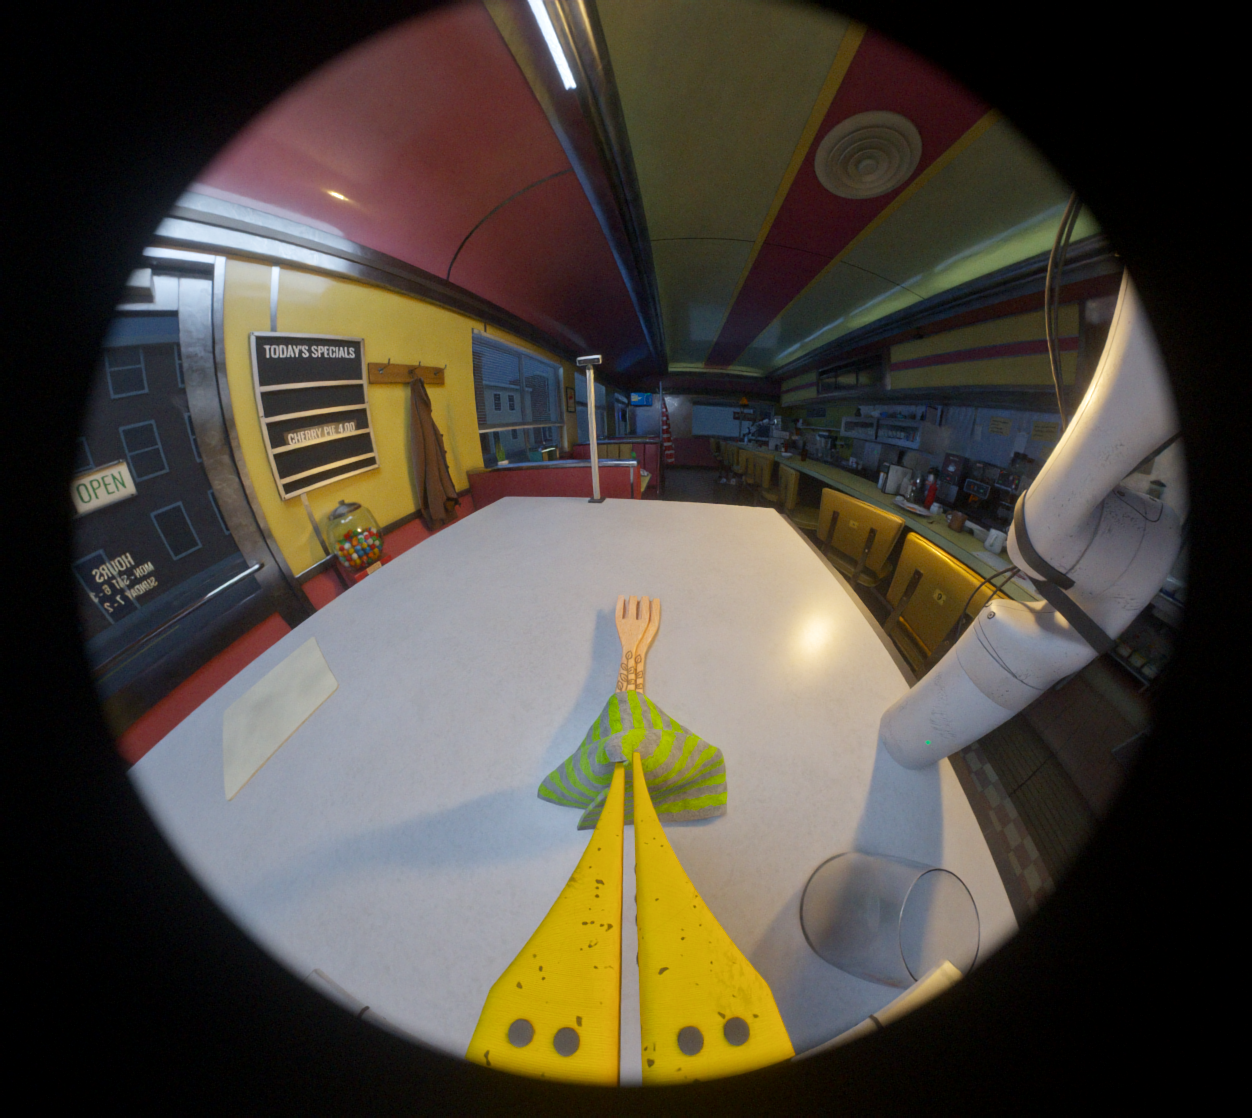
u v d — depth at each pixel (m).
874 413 2.053
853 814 0.066
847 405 2.867
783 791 0.114
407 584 0.421
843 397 2.546
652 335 2.644
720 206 0.586
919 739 0.075
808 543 0.574
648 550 0.575
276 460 0.237
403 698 0.187
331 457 0.441
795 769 0.131
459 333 0.899
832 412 3.378
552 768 0.157
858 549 0.759
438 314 0.715
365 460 0.592
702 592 0.422
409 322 0.585
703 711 0.218
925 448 1.355
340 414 0.437
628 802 0.096
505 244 0.689
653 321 2.201
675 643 0.319
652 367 4.722
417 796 0.090
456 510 1.187
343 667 0.186
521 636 0.328
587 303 1.715
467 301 0.818
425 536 0.972
